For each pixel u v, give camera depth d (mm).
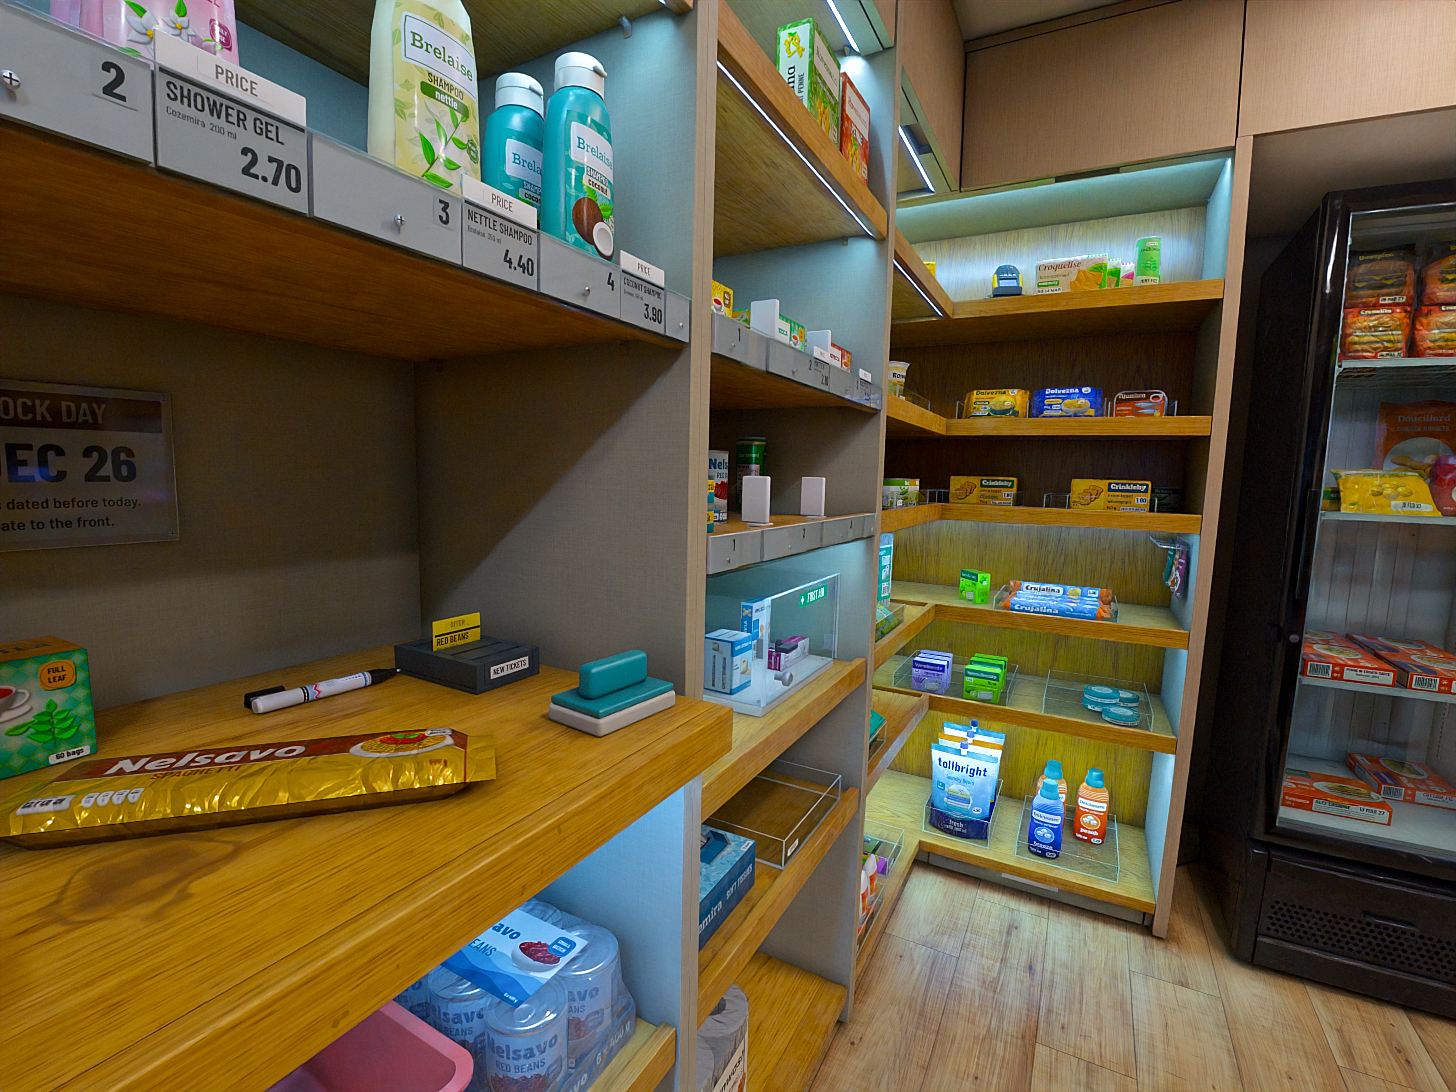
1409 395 1617
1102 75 1461
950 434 1701
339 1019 290
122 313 548
